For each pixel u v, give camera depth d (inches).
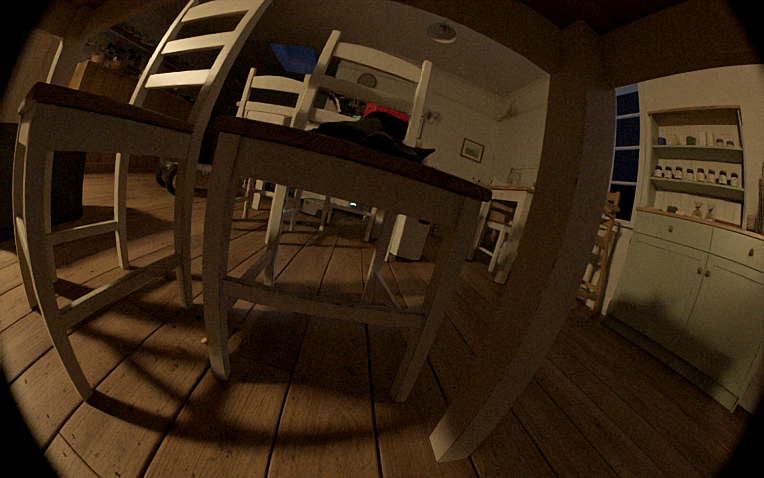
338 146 11.01
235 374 13.69
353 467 9.67
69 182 12.87
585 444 10.66
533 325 8.71
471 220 14.19
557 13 6.82
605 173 7.72
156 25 65.81
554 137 9.05
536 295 8.76
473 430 10.08
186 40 13.34
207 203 10.27
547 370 23.83
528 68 98.68
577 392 18.82
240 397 11.90
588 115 7.07
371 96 25.74
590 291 60.24
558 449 10.97
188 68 126.99
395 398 16.29
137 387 7.16
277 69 179.06
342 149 11.09
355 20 99.43
